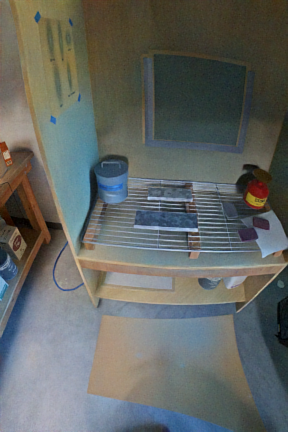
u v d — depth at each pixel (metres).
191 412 0.838
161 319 1.314
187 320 1.275
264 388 0.889
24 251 1.633
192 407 0.850
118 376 0.993
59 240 1.969
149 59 0.847
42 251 1.871
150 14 0.721
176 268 0.909
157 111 1.016
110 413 0.855
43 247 1.908
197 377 0.940
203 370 0.964
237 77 0.802
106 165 1.113
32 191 1.633
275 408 0.845
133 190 1.344
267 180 0.924
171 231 1.066
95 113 1.107
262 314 1.172
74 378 0.990
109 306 1.439
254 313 1.193
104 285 1.383
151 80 0.913
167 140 1.104
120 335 1.242
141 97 1.008
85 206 1.080
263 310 1.193
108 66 0.931
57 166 0.736
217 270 0.881
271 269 0.835
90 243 0.975
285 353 0.986
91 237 0.976
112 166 1.102
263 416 0.829
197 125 1.018
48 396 0.918
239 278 1.156
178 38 0.774
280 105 0.832
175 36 0.771
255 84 0.811
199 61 0.807
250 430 0.800
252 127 0.962
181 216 1.009
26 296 1.501
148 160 1.233
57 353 1.128
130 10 0.723
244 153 1.072
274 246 0.800
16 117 1.366
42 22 0.473
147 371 1.005
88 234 0.991
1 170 1.310
